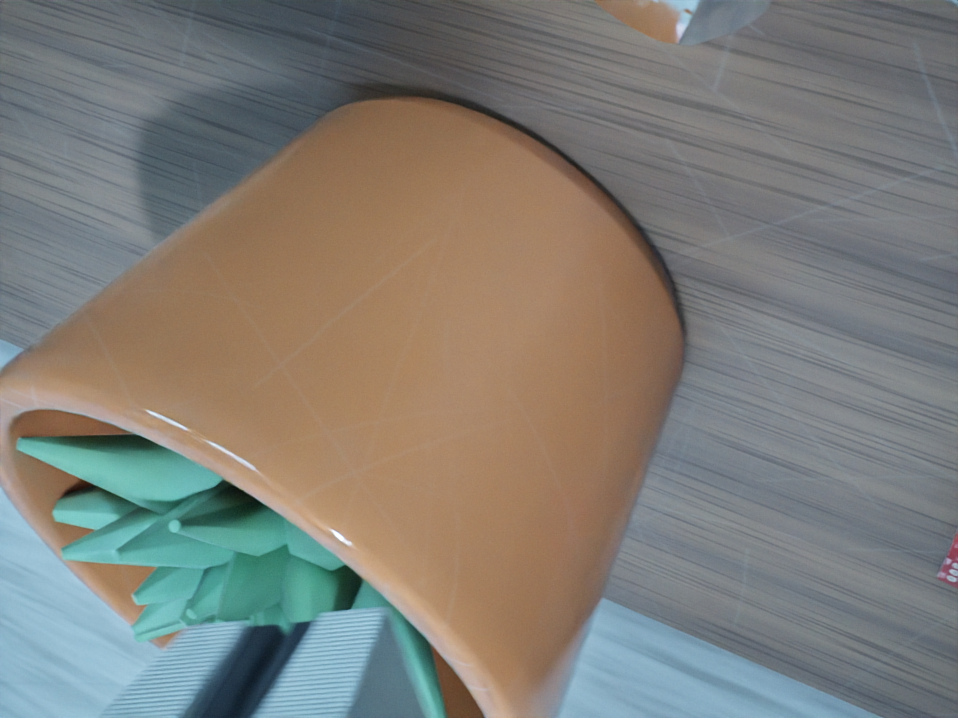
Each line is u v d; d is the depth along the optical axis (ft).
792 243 0.901
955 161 0.793
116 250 1.357
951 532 1.028
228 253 0.872
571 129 0.928
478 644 0.805
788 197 0.875
